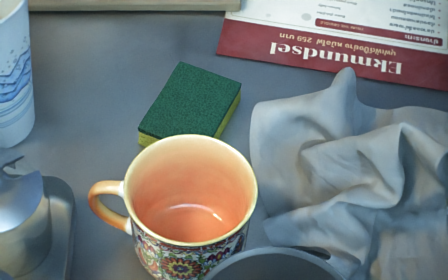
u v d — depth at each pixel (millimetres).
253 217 749
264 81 832
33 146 780
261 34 864
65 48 845
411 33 874
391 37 869
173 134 764
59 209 740
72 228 707
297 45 858
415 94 831
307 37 864
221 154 691
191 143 692
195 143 692
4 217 631
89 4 864
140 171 681
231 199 719
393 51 859
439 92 834
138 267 718
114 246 727
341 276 563
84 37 854
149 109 779
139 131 770
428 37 872
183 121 773
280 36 863
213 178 717
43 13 870
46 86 818
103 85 822
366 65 847
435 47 864
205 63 842
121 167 772
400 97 828
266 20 875
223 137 794
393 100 826
